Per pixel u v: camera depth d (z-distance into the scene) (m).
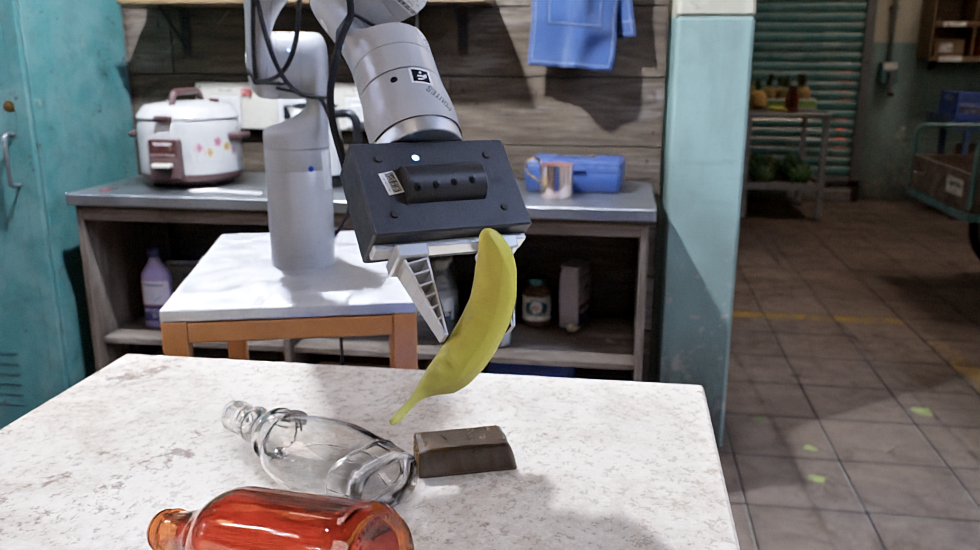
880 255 5.056
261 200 2.118
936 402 2.916
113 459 0.717
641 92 2.366
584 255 2.491
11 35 2.097
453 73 2.427
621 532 0.609
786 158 6.445
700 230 2.404
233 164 2.315
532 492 0.664
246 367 0.927
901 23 6.621
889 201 6.925
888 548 2.052
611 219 2.004
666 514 0.633
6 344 2.327
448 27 2.396
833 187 6.928
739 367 3.236
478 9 2.371
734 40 2.262
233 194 2.184
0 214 2.228
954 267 4.777
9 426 0.780
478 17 2.377
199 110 2.224
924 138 6.812
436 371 0.611
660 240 2.477
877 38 6.673
